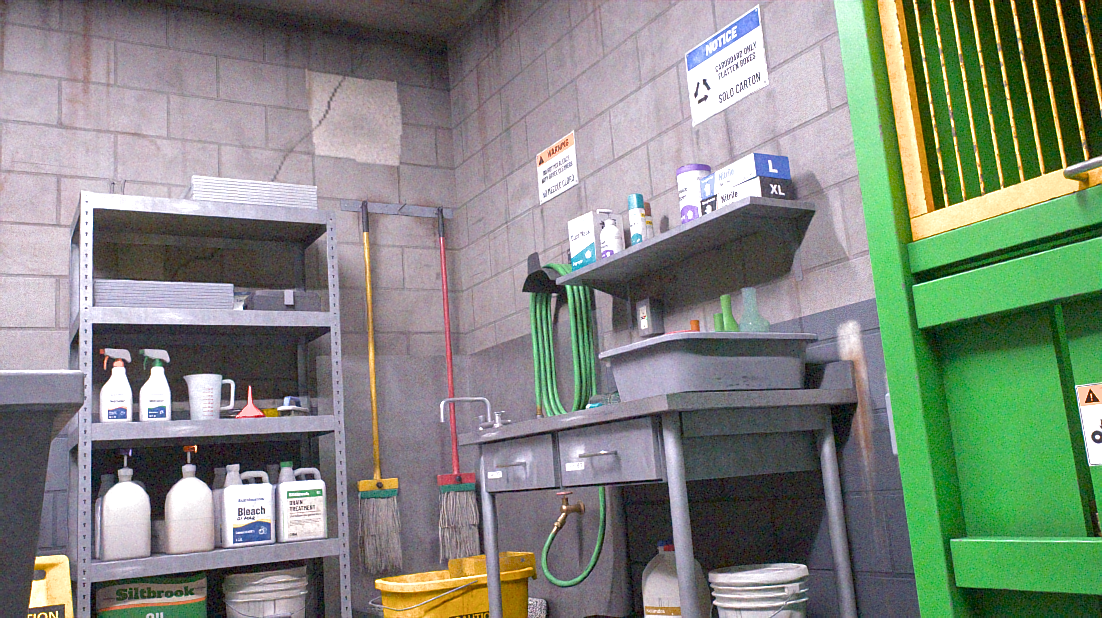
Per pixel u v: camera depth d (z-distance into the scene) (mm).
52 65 3833
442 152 4663
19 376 887
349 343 4237
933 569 1456
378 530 4066
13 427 925
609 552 3464
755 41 2866
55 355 3638
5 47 3758
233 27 4247
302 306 3728
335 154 4376
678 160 3176
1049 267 1319
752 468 2408
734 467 2379
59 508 3547
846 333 2542
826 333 2604
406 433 4289
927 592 1464
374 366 4200
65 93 3838
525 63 4093
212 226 3846
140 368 3782
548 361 3735
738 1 2940
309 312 3689
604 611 3483
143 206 3453
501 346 4217
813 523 2628
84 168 3820
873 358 2465
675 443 2238
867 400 2478
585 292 3568
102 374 3708
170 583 3359
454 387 4452
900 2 1587
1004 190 1402
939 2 1692
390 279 4396
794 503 2691
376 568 4029
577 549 3648
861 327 2501
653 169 3293
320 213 3789
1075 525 1331
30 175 3715
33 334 3614
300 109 4333
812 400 2417
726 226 2743
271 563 3890
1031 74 1798
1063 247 1303
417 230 4513
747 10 2904
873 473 2456
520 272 4088
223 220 3778
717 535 2966
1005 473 1423
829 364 2568
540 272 3680
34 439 940
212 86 4148
